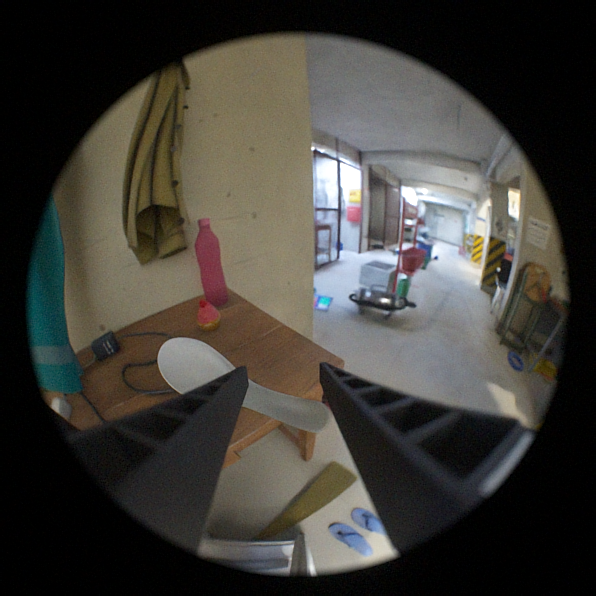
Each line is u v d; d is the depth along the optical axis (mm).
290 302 1002
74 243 205
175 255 520
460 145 1146
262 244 758
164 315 500
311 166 764
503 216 1455
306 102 539
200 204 514
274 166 640
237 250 687
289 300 991
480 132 598
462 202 5283
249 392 102
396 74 428
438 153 1892
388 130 1757
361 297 1795
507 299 1089
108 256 333
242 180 580
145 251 393
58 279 130
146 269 458
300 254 933
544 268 474
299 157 697
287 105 499
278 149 610
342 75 636
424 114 900
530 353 707
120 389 223
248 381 100
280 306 959
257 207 674
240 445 201
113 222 308
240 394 79
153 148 225
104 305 359
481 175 1414
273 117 505
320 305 1981
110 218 293
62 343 127
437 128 1075
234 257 689
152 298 502
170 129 219
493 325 1414
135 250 370
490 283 2213
